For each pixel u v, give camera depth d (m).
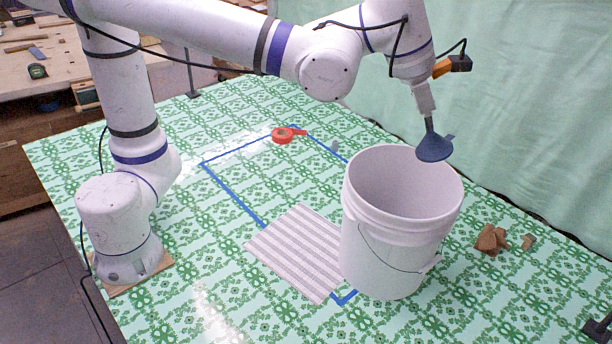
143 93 1.048
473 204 1.507
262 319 1.116
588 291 1.231
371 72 1.806
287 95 2.087
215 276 1.218
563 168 1.342
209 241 1.321
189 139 1.754
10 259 2.212
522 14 1.253
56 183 1.506
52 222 2.428
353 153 1.723
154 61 2.227
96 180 1.094
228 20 0.700
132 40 0.964
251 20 0.703
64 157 1.625
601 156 1.231
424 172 1.182
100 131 1.774
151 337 1.064
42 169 1.564
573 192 1.338
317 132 1.835
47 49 2.287
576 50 1.178
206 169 1.602
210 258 1.268
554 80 1.252
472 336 1.102
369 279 1.133
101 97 1.027
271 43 0.697
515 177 1.489
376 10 0.762
